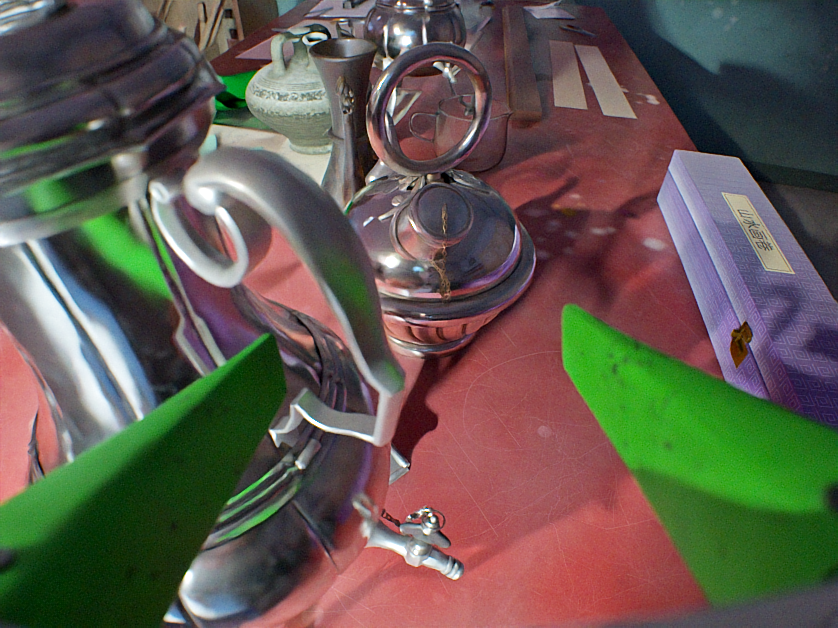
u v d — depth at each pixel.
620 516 0.336
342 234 0.091
